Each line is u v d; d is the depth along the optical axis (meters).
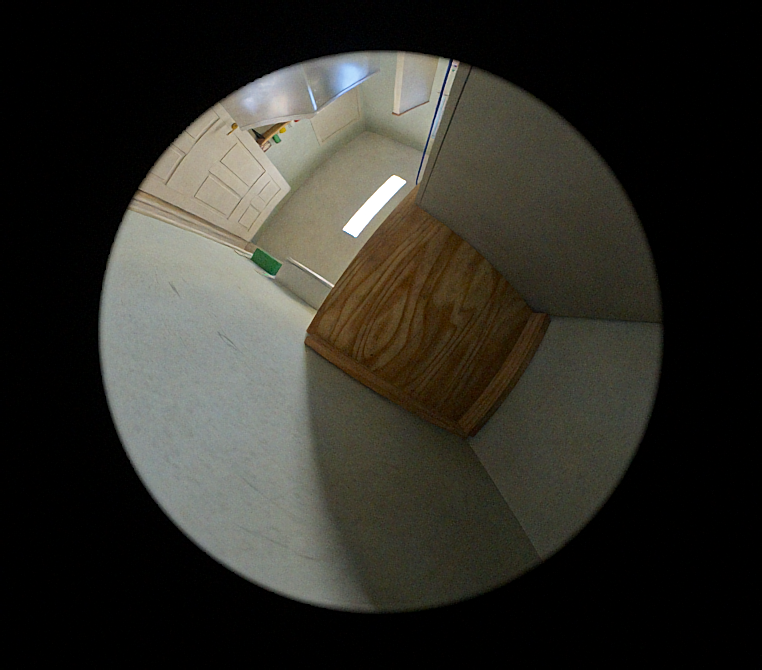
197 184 0.472
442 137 0.150
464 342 0.438
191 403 0.082
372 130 1.535
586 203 0.077
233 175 0.699
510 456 0.260
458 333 0.434
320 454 0.146
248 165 0.735
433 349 0.440
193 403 0.084
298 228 1.841
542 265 0.255
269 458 0.103
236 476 0.067
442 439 0.348
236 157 0.577
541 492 0.134
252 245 1.474
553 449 0.177
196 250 0.305
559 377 0.260
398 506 0.124
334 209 1.813
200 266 0.267
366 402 0.319
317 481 0.112
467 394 0.458
